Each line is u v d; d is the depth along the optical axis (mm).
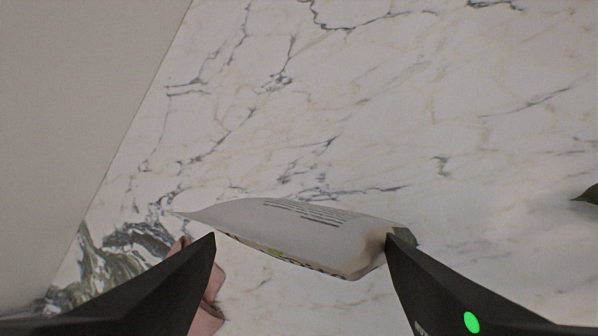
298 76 320
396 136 254
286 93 326
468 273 211
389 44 270
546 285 188
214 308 333
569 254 185
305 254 82
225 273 333
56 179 460
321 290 268
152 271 90
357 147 271
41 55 364
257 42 362
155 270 90
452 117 232
